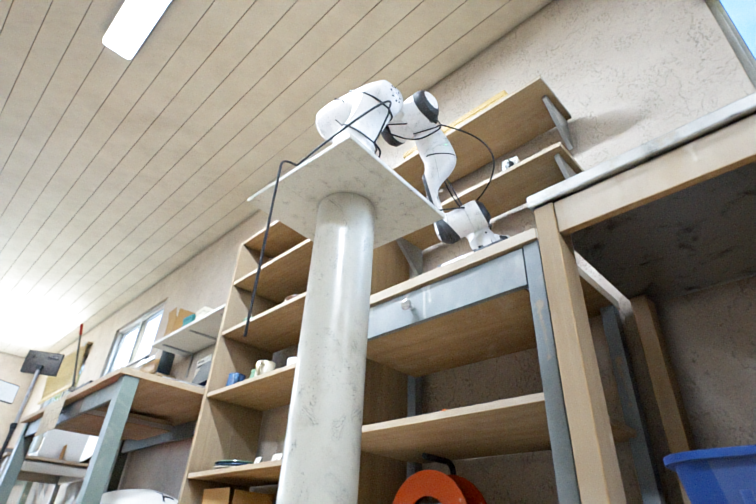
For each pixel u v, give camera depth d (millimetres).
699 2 1708
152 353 4137
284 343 2552
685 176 838
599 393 828
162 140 3194
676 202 1003
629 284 1297
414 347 1510
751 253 1148
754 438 1103
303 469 782
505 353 1518
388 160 2742
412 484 1347
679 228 1078
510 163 1808
